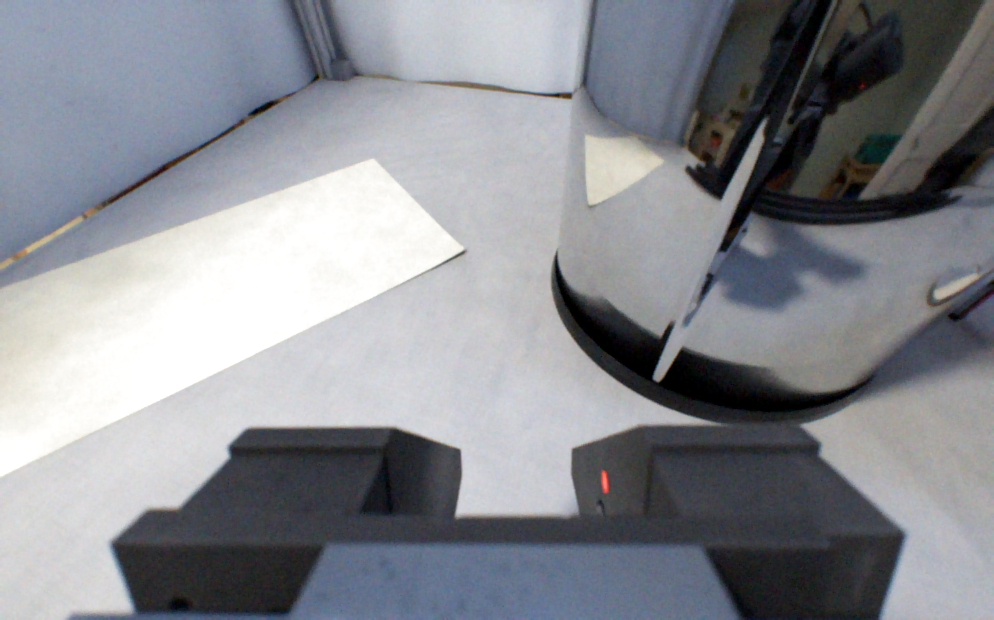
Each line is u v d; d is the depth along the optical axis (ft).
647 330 0.835
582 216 0.854
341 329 1.140
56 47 1.409
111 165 1.627
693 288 0.699
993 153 0.431
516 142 1.817
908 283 0.576
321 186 1.636
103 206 3.319
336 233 1.428
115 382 1.050
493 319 1.142
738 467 0.191
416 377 1.026
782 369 0.754
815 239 0.550
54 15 1.389
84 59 1.486
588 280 0.919
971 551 0.735
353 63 2.436
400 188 1.603
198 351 1.106
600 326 0.954
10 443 0.949
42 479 0.891
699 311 0.724
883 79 0.411
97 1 1.472
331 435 0.214
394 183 1.629
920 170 0.456
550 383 0.999
